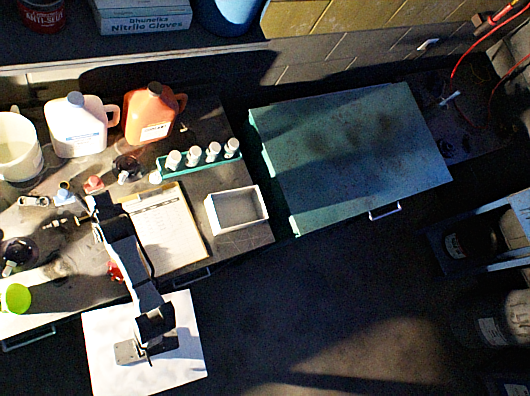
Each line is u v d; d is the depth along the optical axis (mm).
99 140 1403
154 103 1364
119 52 959
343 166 1860
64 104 1243
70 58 893
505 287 3011
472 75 2610
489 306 2720
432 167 2077
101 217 1018
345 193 1818
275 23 1486
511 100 2626
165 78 1551
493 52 2643
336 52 1887
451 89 2461
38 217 1349
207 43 1062
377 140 1989
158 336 1054
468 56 2651
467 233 2770
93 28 952
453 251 2908
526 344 2538
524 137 2617
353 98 2014
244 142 1894
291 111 1843
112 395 1267
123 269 962
